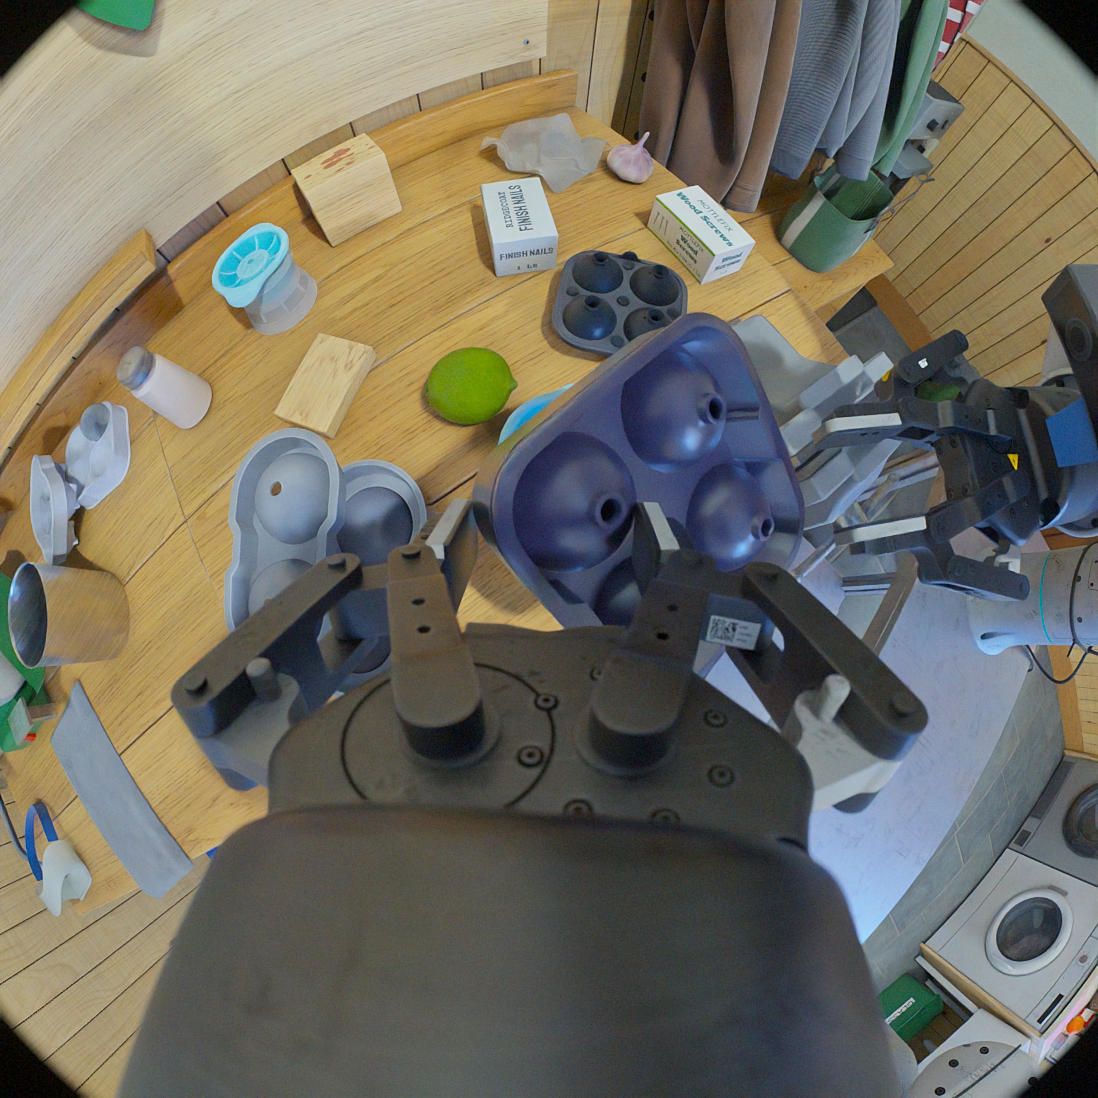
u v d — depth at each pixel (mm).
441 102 365
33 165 99
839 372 257
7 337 194
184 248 332
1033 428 127
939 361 144
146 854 303
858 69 308
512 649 79
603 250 399
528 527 137
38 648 250
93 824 302
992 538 147
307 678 87
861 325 1415
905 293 1270
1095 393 79
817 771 58
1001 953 691
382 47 236
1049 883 766
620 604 159
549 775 55
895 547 148
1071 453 101
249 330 379
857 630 1271
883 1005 982
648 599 82
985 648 428
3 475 293
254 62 178
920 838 403
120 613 325
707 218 355
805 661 78
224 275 309
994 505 130
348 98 277
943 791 411
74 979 265
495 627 86
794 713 71
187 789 322
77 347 246
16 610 233
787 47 264
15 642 223
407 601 81
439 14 224
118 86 107
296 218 390
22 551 338
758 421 160
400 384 375
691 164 466
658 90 379
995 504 130
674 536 130
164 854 305
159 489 357
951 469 153
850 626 1271
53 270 197
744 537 170
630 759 53
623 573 163
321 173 309
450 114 370
